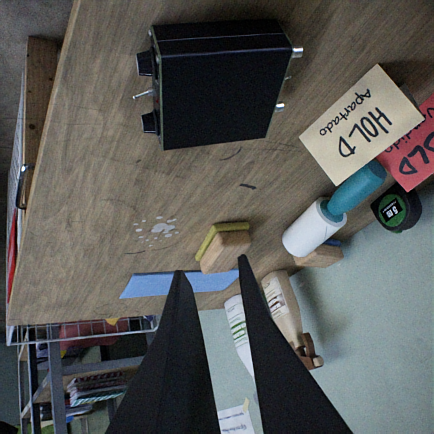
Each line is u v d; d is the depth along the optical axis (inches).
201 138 12.50
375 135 14.22
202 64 9.87
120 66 11.06
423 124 16.56
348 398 28.86
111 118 12.78
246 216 21.84
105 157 14.44
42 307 26.58
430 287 23.94
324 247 27.37
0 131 54.86
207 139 12.62
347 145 15.03
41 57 42.35
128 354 71.35
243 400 40.31
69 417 74.44
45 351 82.74
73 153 13.80
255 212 21.67
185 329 5.09
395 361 25.71
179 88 10.40
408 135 17.24
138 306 31.64
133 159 14.97
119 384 58.12
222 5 10.12
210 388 5.50
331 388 30.35
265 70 10.57
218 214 20.79
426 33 12.68
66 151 13.61
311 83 13.64
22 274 21.31
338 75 13.59
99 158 14.41
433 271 23.83
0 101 50.30
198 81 10.35
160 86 10.19
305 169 18.86
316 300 32.32
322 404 3.46
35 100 38.44
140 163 15.30
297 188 20.40
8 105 51.25
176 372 4.51
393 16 11.73
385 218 23.39
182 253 24.21
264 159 17.22
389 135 13.88
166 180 16.78
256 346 4.16
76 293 25.80
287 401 3.59
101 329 60.51
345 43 12.32
